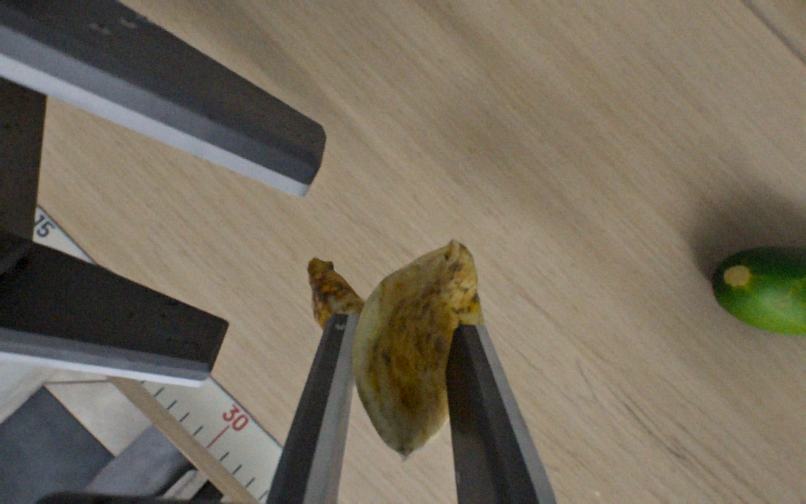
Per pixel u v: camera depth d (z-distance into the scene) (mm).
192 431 202
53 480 942
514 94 243
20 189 98
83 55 53
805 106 266
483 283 228
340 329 97
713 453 233
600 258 238
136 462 816
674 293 241
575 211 239
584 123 246
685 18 263
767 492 234
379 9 239
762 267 199
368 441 212
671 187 248
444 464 215
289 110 79
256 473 204
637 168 247
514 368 225
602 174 244
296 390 211
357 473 210
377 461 212
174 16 225
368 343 80
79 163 211
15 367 812
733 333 242
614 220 242
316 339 215
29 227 110
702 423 234
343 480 209
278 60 229
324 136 83
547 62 248
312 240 220
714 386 237
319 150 74
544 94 245
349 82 232
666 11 262
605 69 252
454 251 99
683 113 255
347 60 234
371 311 80
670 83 256
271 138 66
